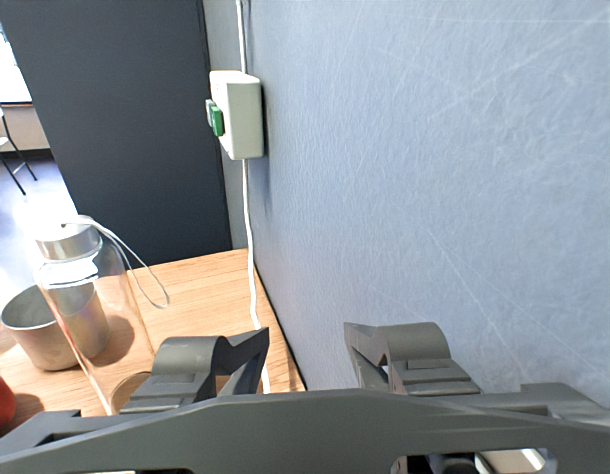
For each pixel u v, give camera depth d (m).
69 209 2.719
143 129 0.757
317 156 0.243
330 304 0.273
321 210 0.255
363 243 0.199
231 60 0.498
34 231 0.252
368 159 0.176
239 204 0.699
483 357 0.124
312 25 0.212
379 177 0.169
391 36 0.141
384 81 0.151
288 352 0.441
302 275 0.337
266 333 0.169
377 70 0.155
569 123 0.083
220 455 0.061
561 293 0.092
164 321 0.486
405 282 0.164
